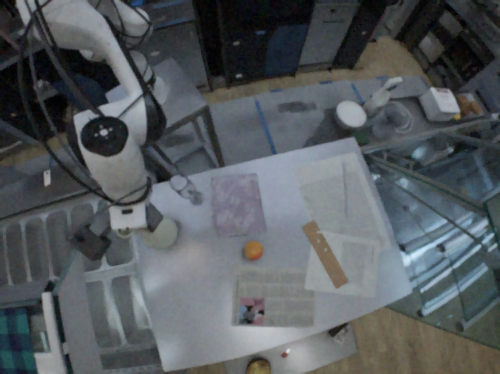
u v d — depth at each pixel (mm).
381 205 767
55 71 1282
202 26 1860
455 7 1564
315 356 809
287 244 723
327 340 829
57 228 951
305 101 2126
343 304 665
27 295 338
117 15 470
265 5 1334
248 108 2085
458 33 1720
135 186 341
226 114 2060
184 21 1323
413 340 1471
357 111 986
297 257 710
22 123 1572
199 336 630
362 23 1625
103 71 1466
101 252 353
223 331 637
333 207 762
